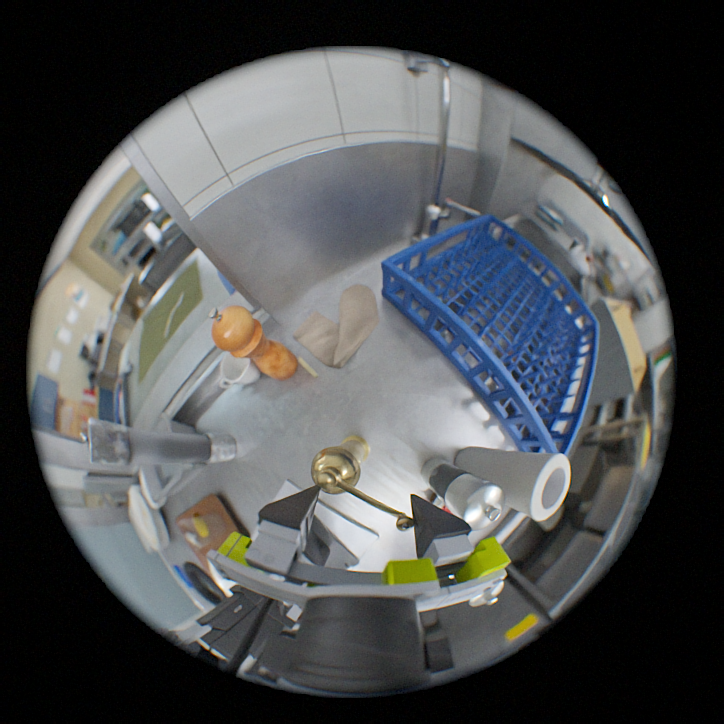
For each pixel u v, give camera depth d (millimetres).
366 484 285
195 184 94
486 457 191
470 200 391
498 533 191
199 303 449
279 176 143
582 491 419
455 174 253
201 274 510
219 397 371
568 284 238
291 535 70
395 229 359
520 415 219
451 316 247
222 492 303
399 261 304
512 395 212
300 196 189
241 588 76
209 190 116
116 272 1176
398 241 402
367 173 199
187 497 302
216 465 323
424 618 511
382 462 293
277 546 63
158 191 60
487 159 197
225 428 347
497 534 191
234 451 319
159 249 939
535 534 618
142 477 277
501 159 160
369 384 336
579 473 551
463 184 295
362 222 296
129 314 1854
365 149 151
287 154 133
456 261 390
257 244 217
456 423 294
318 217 239
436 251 416
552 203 459
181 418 353
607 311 282
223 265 230
